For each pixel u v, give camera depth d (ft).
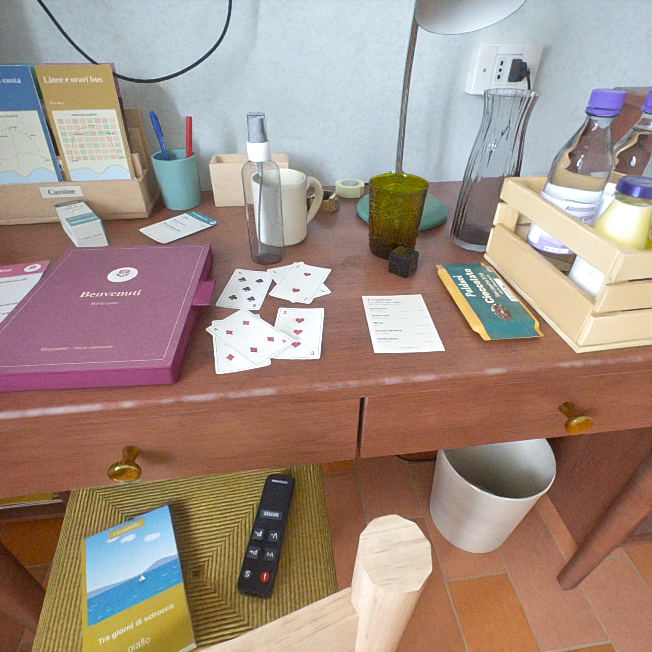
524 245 1.645
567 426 1.507
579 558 2.793
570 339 1.429
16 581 1.978
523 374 1.359
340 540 3.282
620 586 3.034
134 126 2.303
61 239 2.063
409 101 2.531
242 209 2.386
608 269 1.239
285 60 2.320
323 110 2.500
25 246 2.000
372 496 3.580
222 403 1.260
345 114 2.529
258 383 1.282
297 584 1.714
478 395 1.473
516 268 1.696
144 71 2.267
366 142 2.645
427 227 2.147
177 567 1.711
